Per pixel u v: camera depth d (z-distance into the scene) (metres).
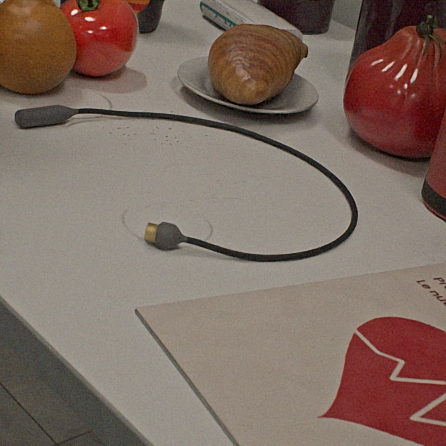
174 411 0.464
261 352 0.510
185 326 0.519
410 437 0.471
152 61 0.869
